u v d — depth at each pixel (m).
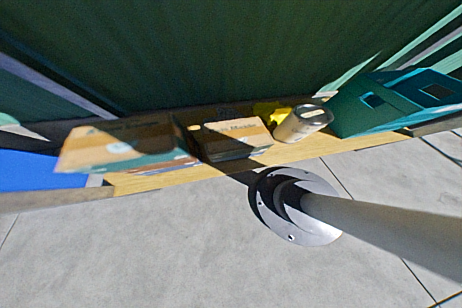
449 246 0.142
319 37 0.373
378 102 0.553
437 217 0.169
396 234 0.186
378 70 0.581
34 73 0.259
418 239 0.164
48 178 0.453
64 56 0.294
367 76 0.357
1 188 0.353
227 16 0.276
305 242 0.447
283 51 0.394
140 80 0.390
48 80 0.278
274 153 0.437
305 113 0.326
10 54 0.228
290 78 0.508
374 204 0.250
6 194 0.180
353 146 0.470
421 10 0.351
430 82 0.414
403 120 0.357
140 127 0.226
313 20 0.326
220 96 0.542
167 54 0.327
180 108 0.547
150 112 0.532
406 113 0.307
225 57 0.368
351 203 0.281
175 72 0.383
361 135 0.481
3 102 0.367
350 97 0.414
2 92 0.339
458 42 0.511
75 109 0.450
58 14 0.226
